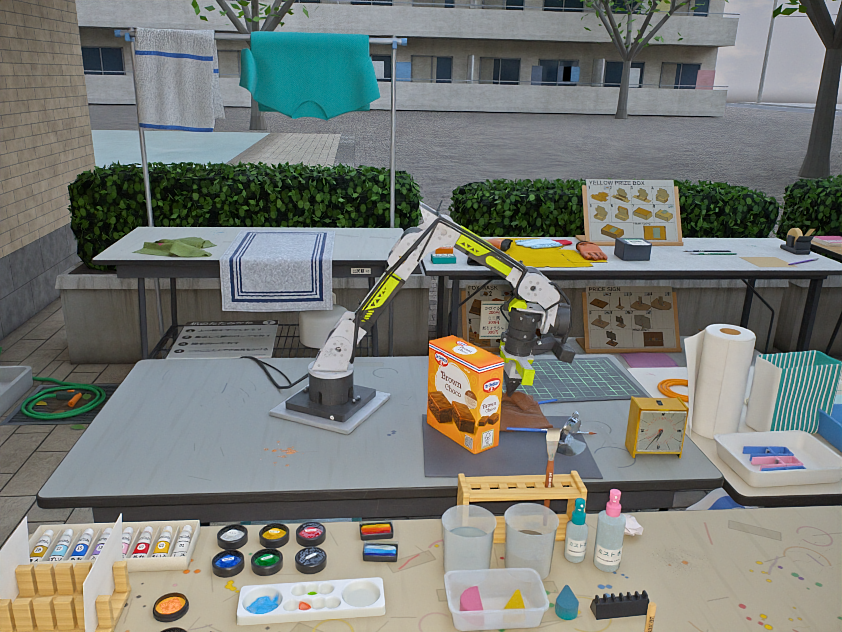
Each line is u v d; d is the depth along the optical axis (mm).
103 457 1277
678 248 3175
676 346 3291
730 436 1417
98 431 1368
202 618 962
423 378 1645
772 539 1159
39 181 4273
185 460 1274
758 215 3652
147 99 2947
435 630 951
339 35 2944
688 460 1317
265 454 1301
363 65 2965
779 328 3933
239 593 1009
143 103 2951
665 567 1086
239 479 1219
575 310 3658
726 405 1447
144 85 2928
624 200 3240
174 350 2918
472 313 3255
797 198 3864
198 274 2672
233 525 1140
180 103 2975
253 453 1303
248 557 1085
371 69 2974
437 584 1037
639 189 3256
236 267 2637
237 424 1409
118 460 1269
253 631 942
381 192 3438
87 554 1062
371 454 1310
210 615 967
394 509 1252
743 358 1415
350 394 1477
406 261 1362
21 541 980
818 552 1130
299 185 3394
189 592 1009
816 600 1024
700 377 1477
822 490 1303
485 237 3297
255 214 3412
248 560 1078
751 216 3626
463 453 1314
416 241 1281
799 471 1292
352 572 1058
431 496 1215
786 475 1297
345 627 952
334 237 3024
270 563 1062
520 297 1399
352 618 968
